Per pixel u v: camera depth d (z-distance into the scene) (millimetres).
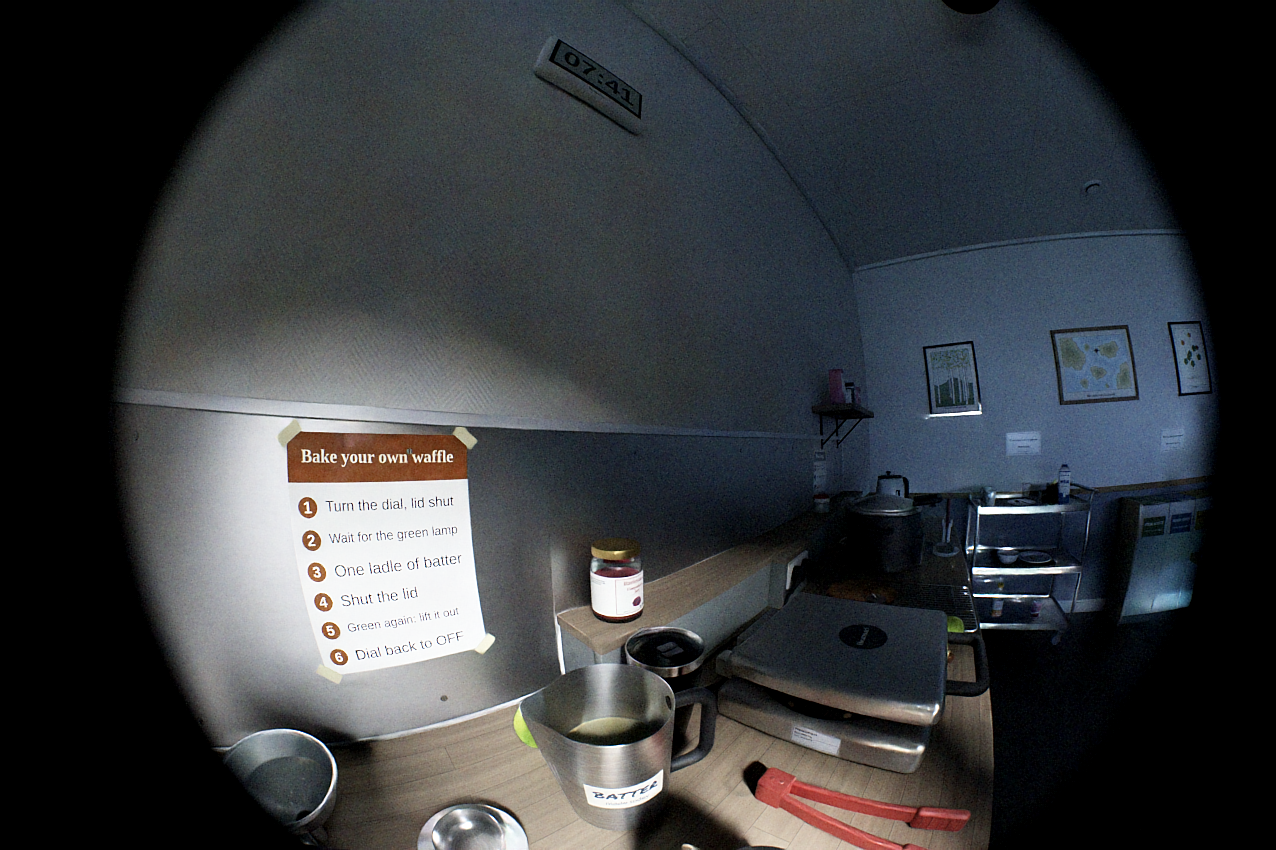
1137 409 822
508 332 409
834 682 261
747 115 1088
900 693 215
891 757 190
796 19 604
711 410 734
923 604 559
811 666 296
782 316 1089
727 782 233
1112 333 954
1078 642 749
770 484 928
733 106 1049
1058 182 793
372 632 243
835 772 219
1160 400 658
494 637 352
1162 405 644
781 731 278
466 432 359
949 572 681
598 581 417
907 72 683
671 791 225
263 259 173
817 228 1701
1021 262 1445
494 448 386
